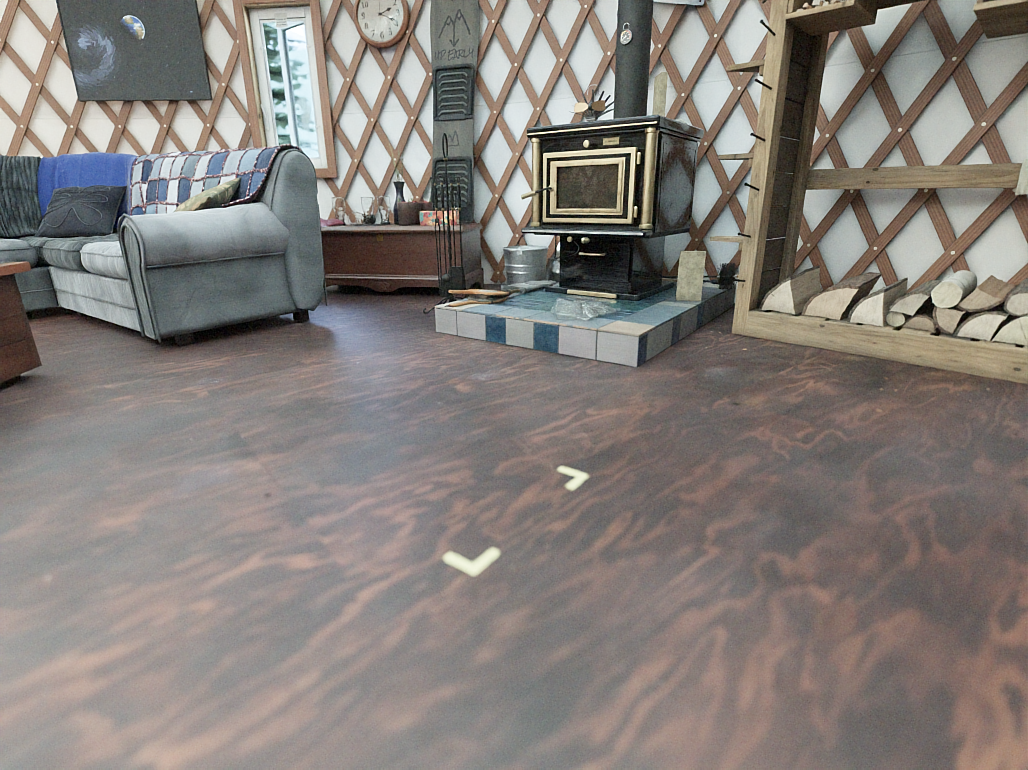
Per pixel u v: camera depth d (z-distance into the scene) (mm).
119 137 3656
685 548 917
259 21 3559
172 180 2945
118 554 916
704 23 2747
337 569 876
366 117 3693
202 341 2358
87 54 3434
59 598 812
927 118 2266
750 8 2628
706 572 857
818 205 2657
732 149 2857
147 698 644
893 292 2073
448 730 604
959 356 1795
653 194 2248
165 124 3681
